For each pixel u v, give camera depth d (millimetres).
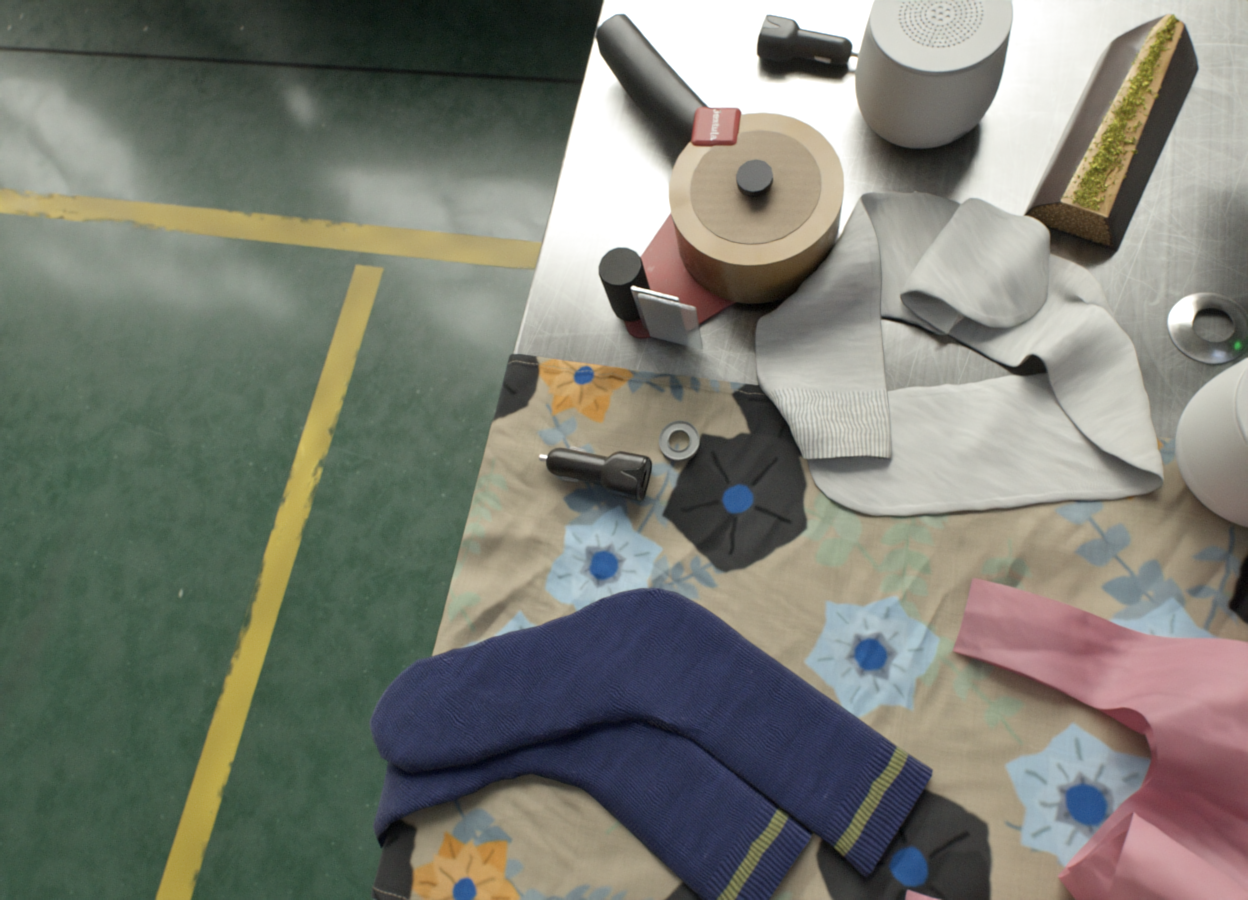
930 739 464
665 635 494
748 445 528
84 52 1661
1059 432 497
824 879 453
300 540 1288
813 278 529
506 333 1333
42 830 1223
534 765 484
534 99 1454
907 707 470
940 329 522
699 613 495
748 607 500
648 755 477
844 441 505
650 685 484
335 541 1279
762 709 474
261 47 1589
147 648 1278
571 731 481
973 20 498
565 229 595
